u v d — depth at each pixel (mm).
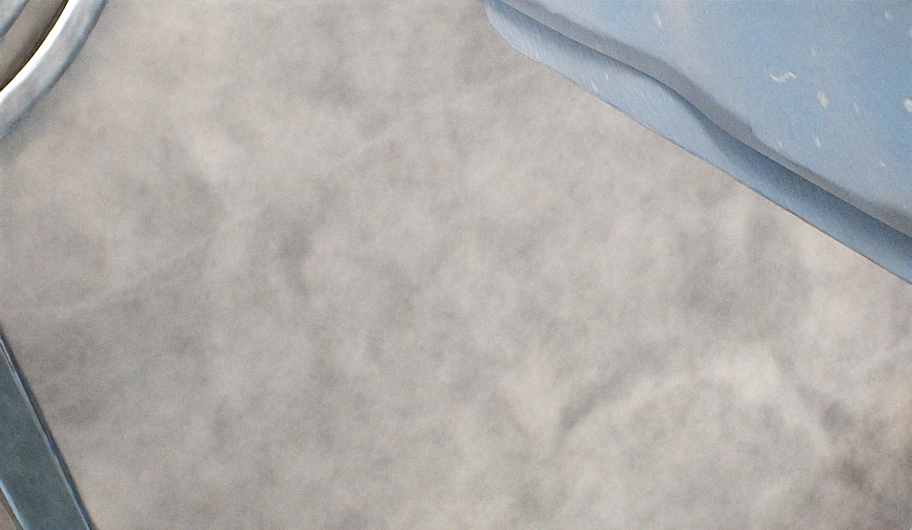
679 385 362
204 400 323
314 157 326
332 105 327
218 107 318
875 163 77
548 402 351
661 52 90
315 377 331
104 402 316
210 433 324
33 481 308
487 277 343
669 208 357
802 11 77
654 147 354
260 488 329
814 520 379
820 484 378
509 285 345
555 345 350
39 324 310
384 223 333
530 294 347
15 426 306
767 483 373
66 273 311
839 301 375
